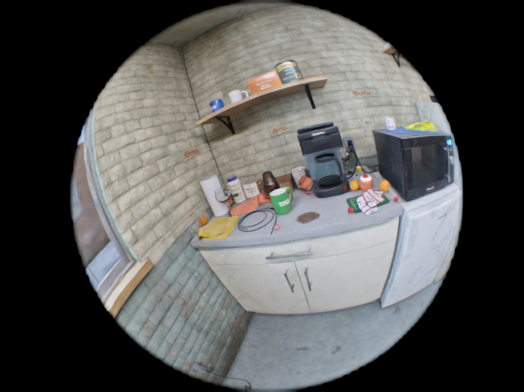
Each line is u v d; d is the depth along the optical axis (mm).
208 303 804
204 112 1089
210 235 797
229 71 914
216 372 483
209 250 838
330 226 582
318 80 669
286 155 1105
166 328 454
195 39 772
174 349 396
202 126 1146
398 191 611
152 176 682
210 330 710
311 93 886
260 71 882
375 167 973
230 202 1113
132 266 493
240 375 536
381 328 580
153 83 638
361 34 492
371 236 590
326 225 587
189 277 755
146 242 574
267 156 1136
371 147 927
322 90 857
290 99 935
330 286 762
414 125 523
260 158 1152
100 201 411
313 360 590
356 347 546
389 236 568
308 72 820
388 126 640
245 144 1133
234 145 1152
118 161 477
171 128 830
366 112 836
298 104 939
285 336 887
